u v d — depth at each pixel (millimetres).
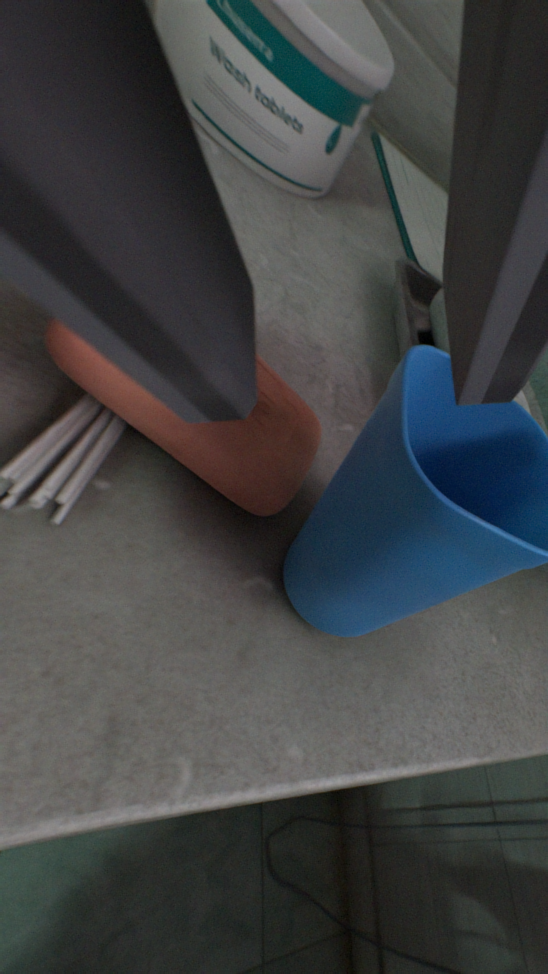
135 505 165
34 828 116
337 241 340
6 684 124
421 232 438
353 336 298
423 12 448
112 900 770
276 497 180
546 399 343
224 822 908
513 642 260
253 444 173
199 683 152
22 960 694
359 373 284
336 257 329
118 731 134
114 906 769
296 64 269
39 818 117
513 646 258
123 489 165
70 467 148
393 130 503
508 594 277
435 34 460
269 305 260
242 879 886
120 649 143
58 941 720
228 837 901
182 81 284
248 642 169
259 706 161
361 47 287
